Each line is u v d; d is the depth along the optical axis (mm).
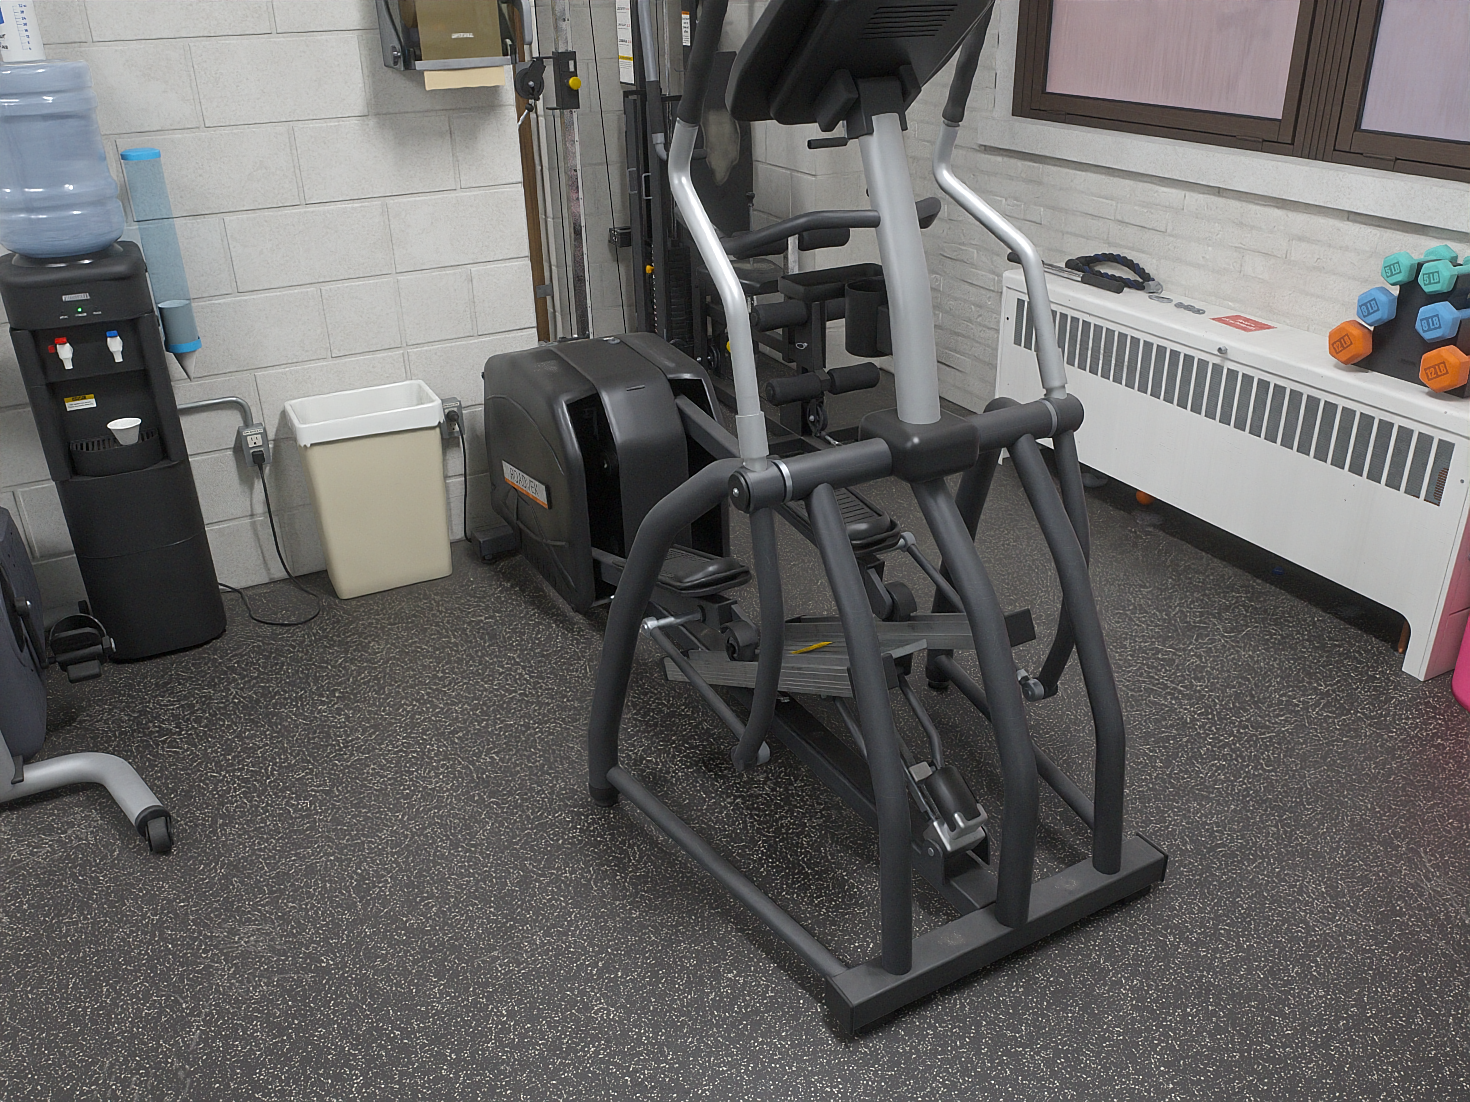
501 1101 1822
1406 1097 1795
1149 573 3357
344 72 2990
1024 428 2028
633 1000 1998
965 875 2132
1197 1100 1800
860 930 2135
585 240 4428
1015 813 1924
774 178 4897
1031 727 2692
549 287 5196
